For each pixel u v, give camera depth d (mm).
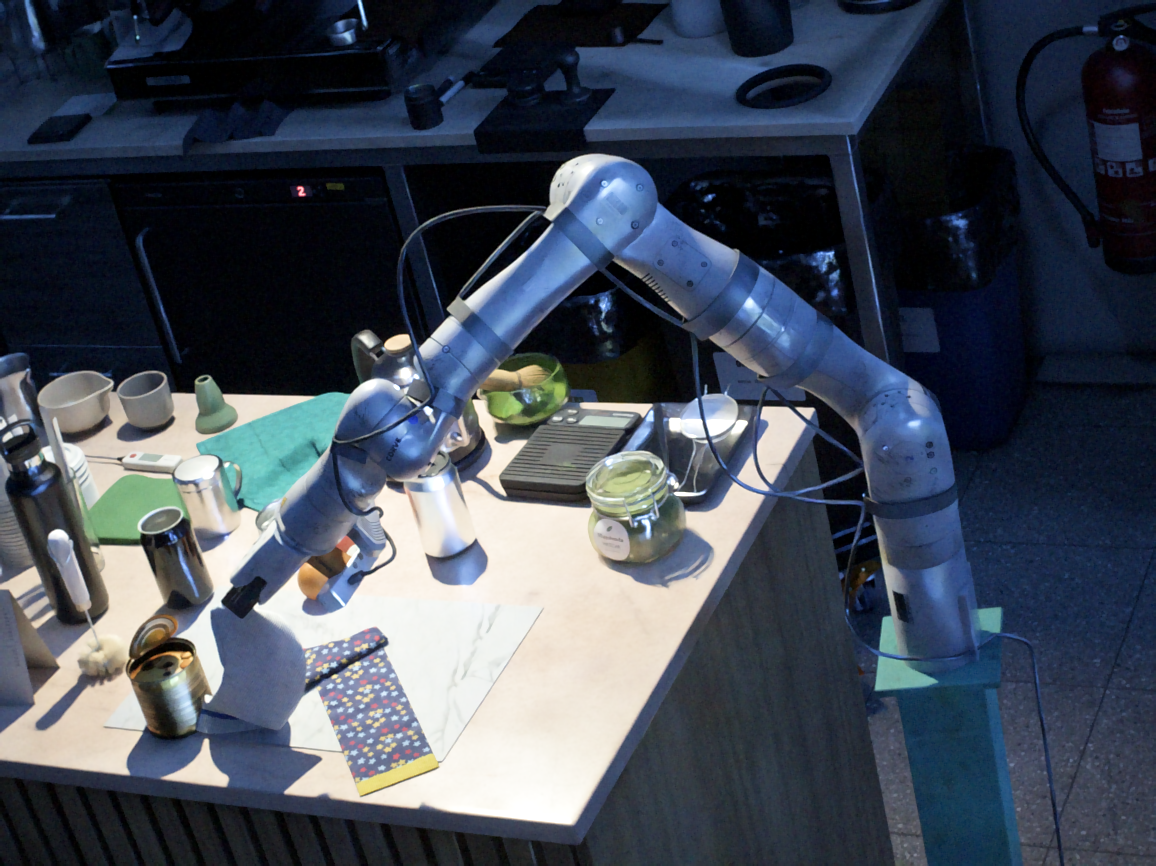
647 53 4383
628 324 4424
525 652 2753
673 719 2722
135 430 3427
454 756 2616
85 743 2788
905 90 4685
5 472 3104
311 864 2731
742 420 3078
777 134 4011
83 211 4741
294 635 2676
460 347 2407
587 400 4532
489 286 2422
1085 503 4499
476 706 2682
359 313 4593
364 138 4347
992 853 2825
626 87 4268
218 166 4531
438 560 2960
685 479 2969
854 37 4239
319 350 4684
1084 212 4646
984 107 4670
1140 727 3920
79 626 3011
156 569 2953
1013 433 4759
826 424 4353
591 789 2516
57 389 3482
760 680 2956
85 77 4938
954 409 4696
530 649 2756
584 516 2972
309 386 4746
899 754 4003
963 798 2788
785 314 2505
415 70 4566
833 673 3190
